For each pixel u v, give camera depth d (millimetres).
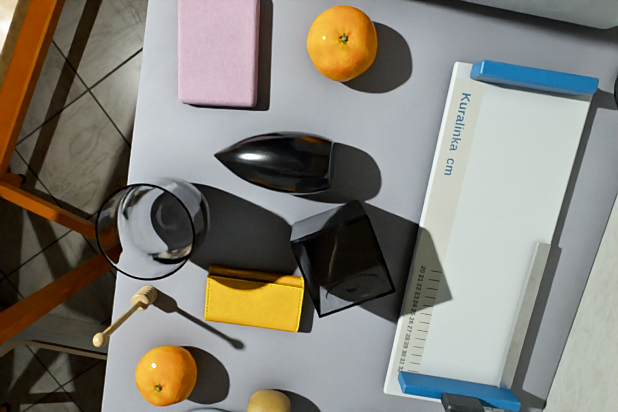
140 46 1240
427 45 407
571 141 408
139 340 475
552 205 420
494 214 424
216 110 424
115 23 1229
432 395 432
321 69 381
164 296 464
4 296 1402
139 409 491
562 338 460
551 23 400
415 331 449
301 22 406
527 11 378
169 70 418
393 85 415
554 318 456
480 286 438
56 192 1330
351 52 363
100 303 1398
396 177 432
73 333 1333
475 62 409
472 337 449
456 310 444
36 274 1384
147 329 472
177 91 422
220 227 447
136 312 468
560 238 439
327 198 438
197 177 438
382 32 406
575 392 436
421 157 427
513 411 479
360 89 416
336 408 484
